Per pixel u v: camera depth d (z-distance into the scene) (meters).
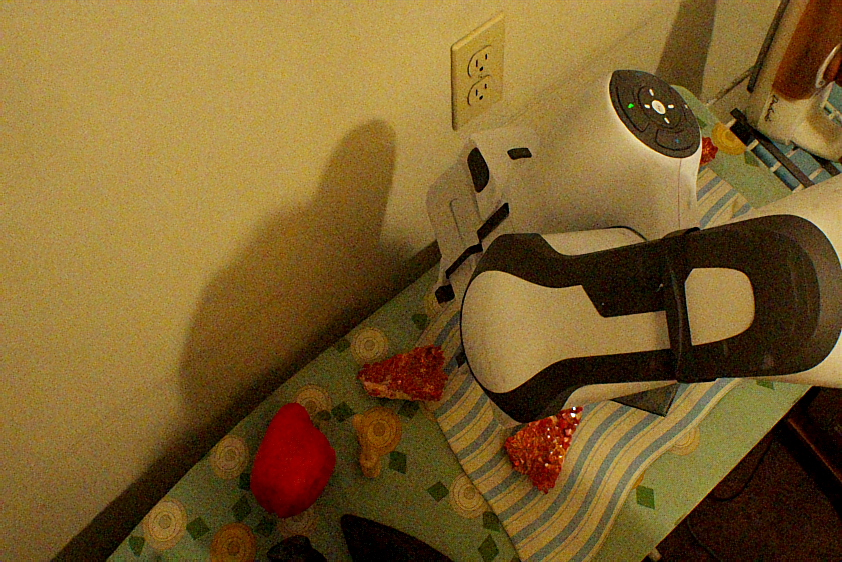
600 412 0.867
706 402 0.863
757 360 0.367
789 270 0.352
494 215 0.632
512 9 0.857
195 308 0.823
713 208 0.974
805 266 0.348
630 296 0.418
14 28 0.520
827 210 0.355
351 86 0.770
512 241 0.502
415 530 0.822
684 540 1.690
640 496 0.826
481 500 0.833
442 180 0.741
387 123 0.840
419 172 0.934
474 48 0.847
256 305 0.888
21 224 0.620
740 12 1.227
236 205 0.769
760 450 1.767
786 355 0.357
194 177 0.711
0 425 0.740
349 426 0.875
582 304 0.445
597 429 0.858
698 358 0.390
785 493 1.721
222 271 0.815
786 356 0.357
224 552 0.820
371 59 0.765
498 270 0.497
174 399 0.897
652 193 0.522
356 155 0.840
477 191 0.665
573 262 0.453
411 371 0.877
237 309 0.871
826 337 0.347
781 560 1.659
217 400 0.954
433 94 0.860
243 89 0.685
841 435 1.623
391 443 0.864
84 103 0.592
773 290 0.357
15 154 0.579
